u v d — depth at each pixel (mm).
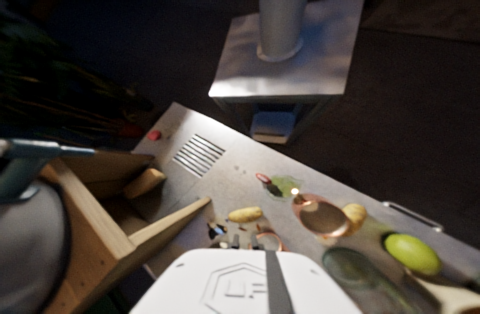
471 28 914
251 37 387
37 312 161
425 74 949
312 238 303
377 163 956
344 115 1059
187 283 62
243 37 395
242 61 383
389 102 986
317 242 299
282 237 321
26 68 1137
